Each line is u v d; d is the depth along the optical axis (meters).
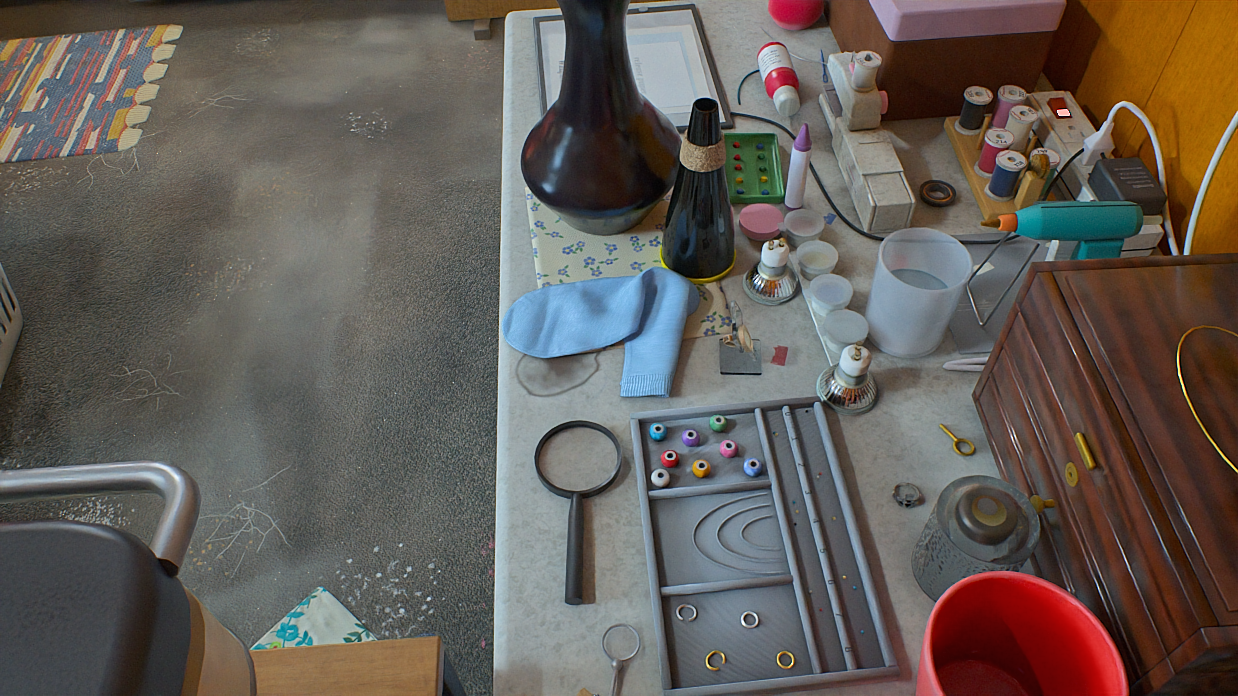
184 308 1.812
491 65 2.340
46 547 0.255
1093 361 0.531
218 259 1.901
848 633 0.583
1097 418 0.512
